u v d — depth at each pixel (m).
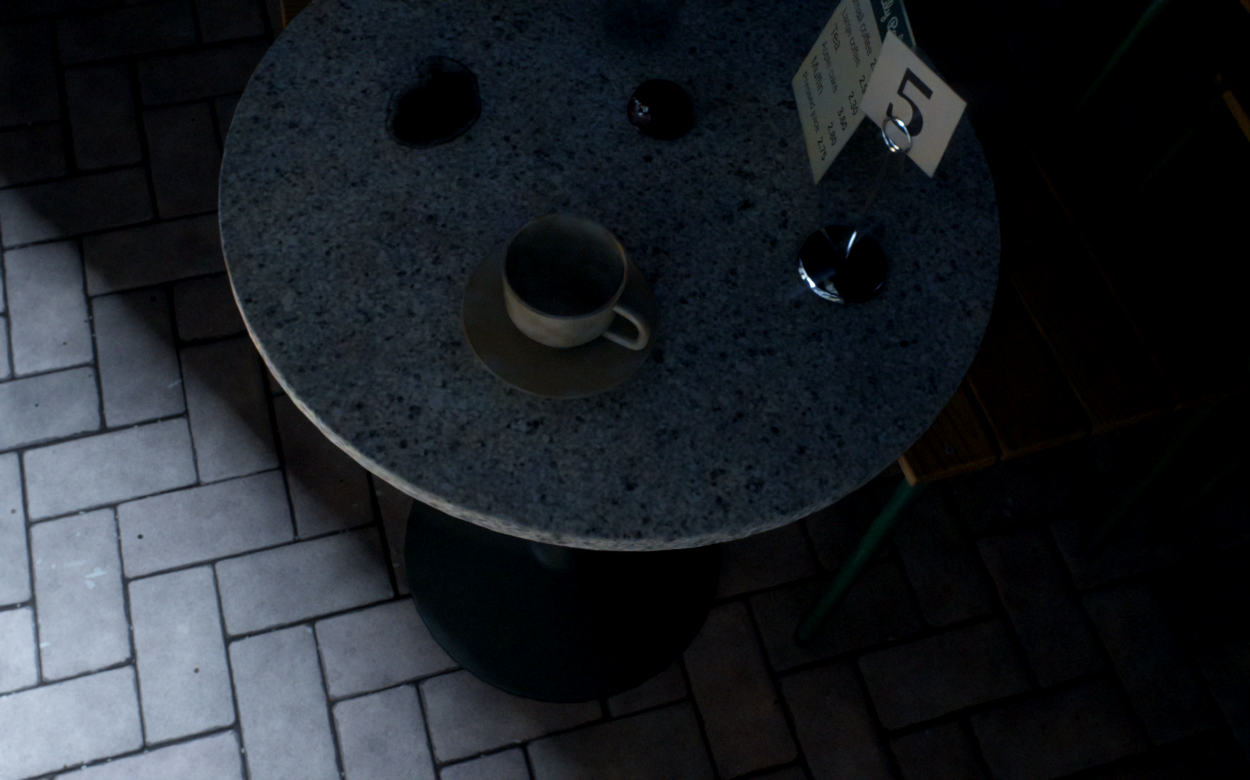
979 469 1.738
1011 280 1.319
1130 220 1.367
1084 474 1.747
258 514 1.628
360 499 1.648
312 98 1.008
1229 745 1.582
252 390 1.711
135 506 1.619
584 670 1.551
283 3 1.421
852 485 0.886
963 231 0.996
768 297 0.950
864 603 1.634
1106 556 1.692
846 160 1.019
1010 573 1.670
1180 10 2.160
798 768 1.528
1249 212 1.991
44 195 1.833
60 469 1.636
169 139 1.896
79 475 1.633
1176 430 1.404
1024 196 1.371
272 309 0.914
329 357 0.899
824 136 0.990
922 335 0.946
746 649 1.593
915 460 1.208
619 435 0.887
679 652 1.575
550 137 1.005
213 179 1.869
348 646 1.555
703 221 0.977
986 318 0.959
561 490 0.864
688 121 1.012
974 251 0.987
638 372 0.911
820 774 1.527
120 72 1.950
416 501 1.642
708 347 0.926
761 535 1.667
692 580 1.617
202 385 1.710
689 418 0.897
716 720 1.548
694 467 0.880
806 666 1.593
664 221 0.974
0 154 1.860
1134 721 1.588
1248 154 2.048
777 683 1.579
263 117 0.996
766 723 1.551
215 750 1.485
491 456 0.872
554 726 1.529
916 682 1.590
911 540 1.680
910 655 1.606
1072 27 2.154
